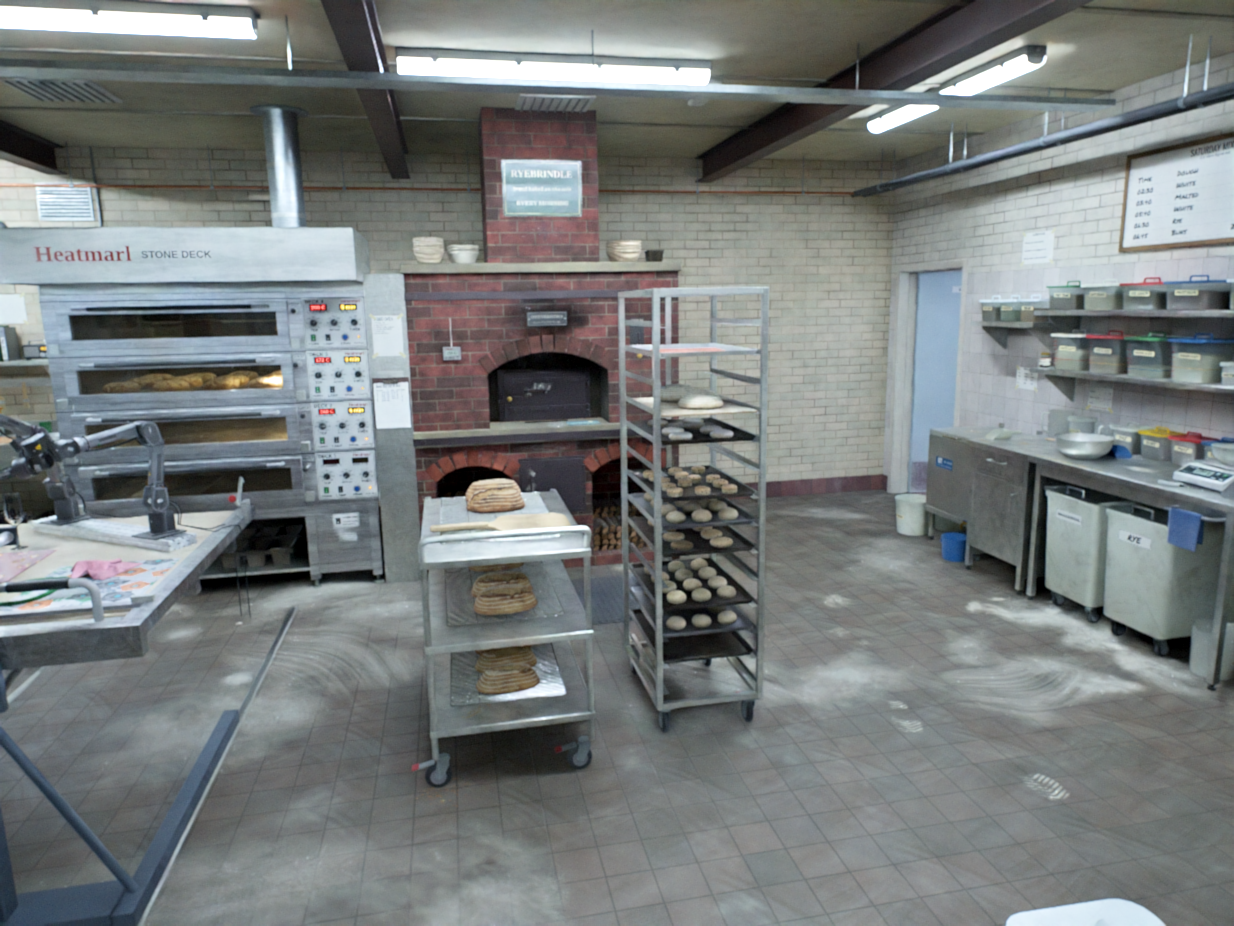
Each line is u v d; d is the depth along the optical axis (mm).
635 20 3554
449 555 2958
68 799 3053
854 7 3447
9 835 2848
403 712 3666
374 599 5107
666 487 3414
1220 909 2400
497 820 2880
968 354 6420
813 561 5694
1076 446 4530
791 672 3991
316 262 4563
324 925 2403
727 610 3643
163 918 2443
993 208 6035
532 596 3227
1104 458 4614
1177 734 3362
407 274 5089
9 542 2112
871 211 7311
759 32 3742
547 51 3962
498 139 5075
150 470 3130
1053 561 4687
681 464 7372
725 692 3798
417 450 5295
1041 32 3816
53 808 2999
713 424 3732
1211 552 3965
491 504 3444
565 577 3676
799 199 7157
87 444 2922
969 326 6389
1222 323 4308
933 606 4816
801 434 7559
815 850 2692
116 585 2707
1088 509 4387
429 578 3669
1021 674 3924
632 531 5805
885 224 7360
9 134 5337
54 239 4284
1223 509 3580
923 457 7612
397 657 4248
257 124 5385
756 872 2593
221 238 4444
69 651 2299
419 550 2850
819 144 6425
